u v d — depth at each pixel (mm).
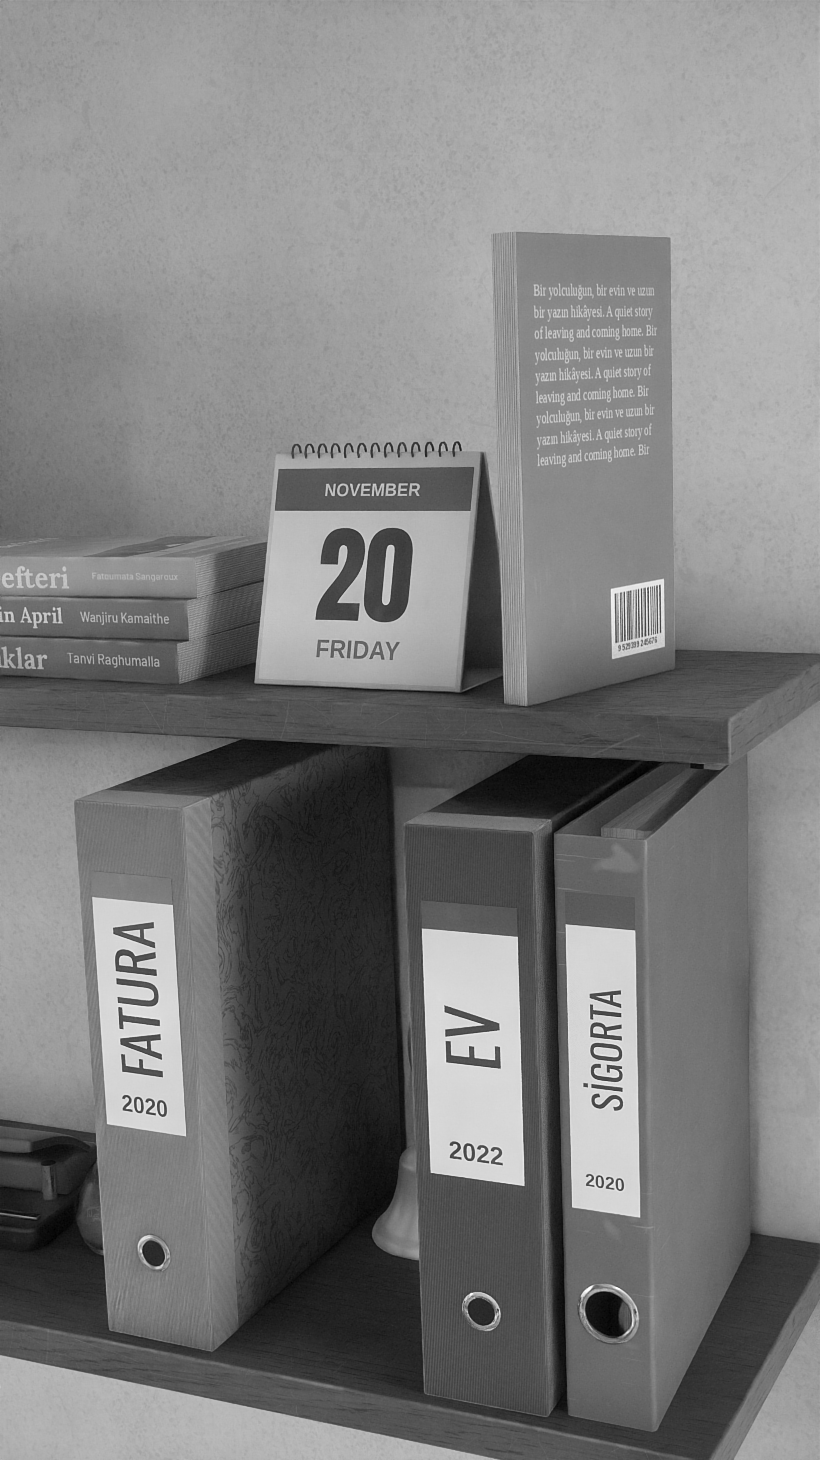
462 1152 1058
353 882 1282
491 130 1224
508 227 1230
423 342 1267
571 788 1106
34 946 1483
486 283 1243
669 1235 1063
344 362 1292
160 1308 1161
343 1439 1448
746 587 1209
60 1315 1202
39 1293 1232
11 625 1214
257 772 1179
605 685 1101
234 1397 1138
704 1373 1108
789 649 1205
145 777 1176
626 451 1096
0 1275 1258
